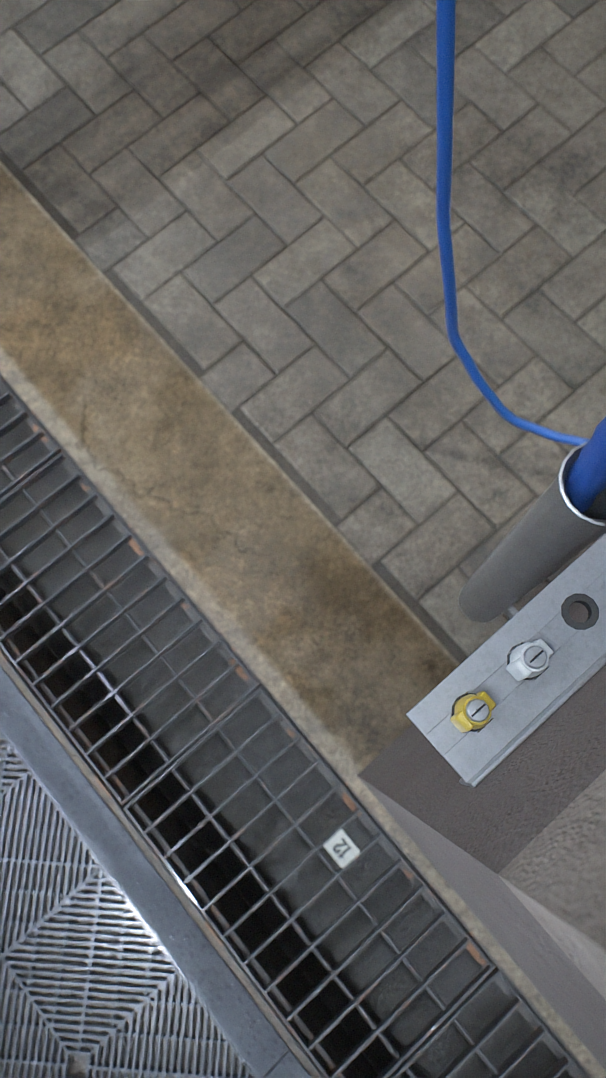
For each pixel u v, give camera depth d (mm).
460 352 1200
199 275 1685
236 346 1650
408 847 1400
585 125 1755
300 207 1719
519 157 1733
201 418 1606
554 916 209
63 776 1435
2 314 1674
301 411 1605
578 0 1827
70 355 1647
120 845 1405
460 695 463
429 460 1579
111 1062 1317
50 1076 1318
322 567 1525
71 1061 1335
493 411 1593
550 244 1681
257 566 1529
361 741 1445
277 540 1540
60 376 1637
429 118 1764
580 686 451
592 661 465
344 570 1522
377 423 1600
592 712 373
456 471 1565
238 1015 1334
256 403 1611
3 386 1663
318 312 1657
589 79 1775
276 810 1706
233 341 1647
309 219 1711
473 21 1822
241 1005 1340
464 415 1599
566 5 1825
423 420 1593
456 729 458
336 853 1402
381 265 1680
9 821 1429
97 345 1651
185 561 1535
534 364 1616
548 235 1692
